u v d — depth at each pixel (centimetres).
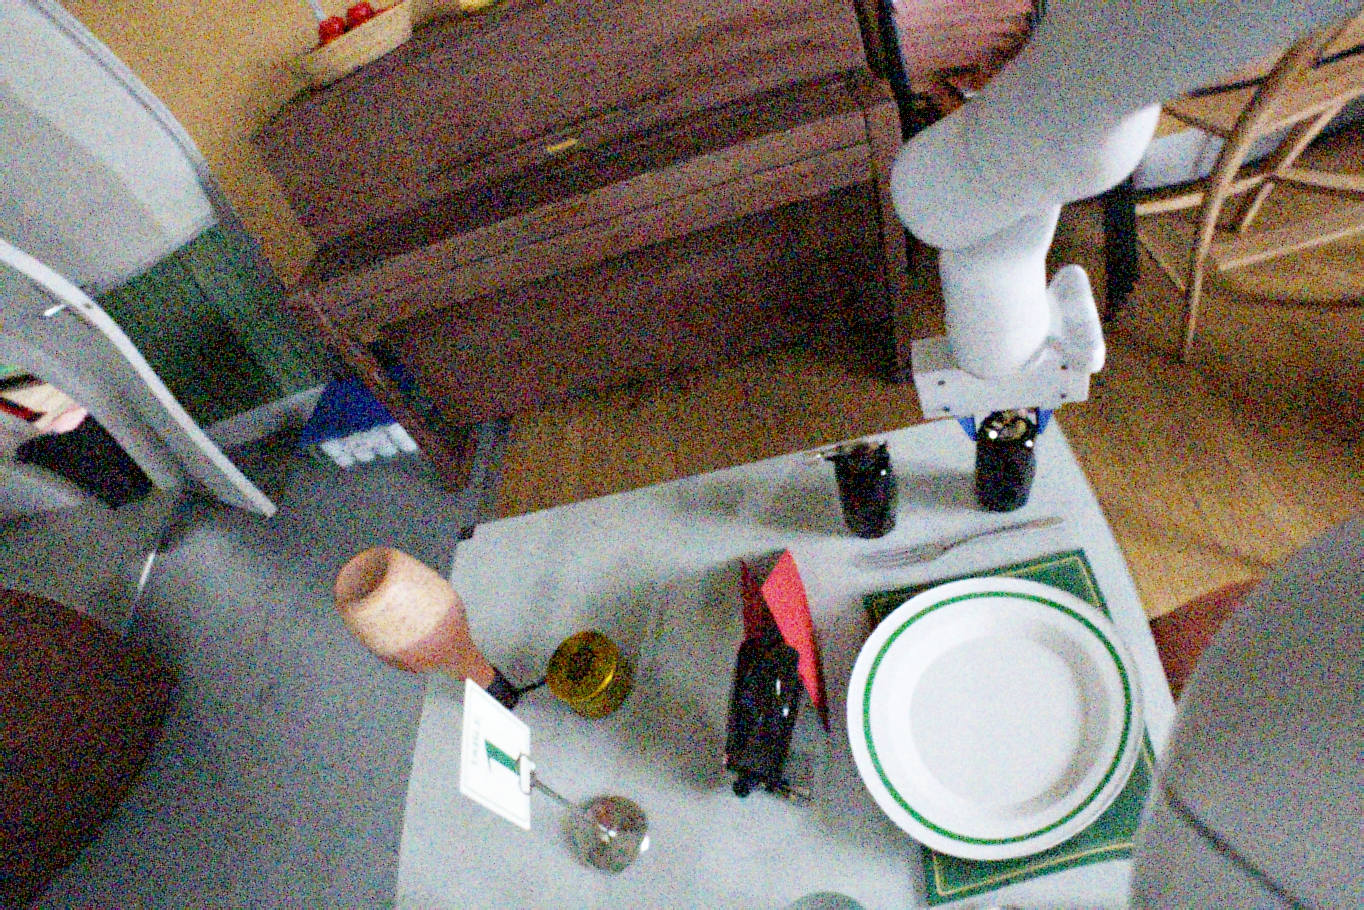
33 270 161.2
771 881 55.2
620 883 58.7
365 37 143.7
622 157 152.2
